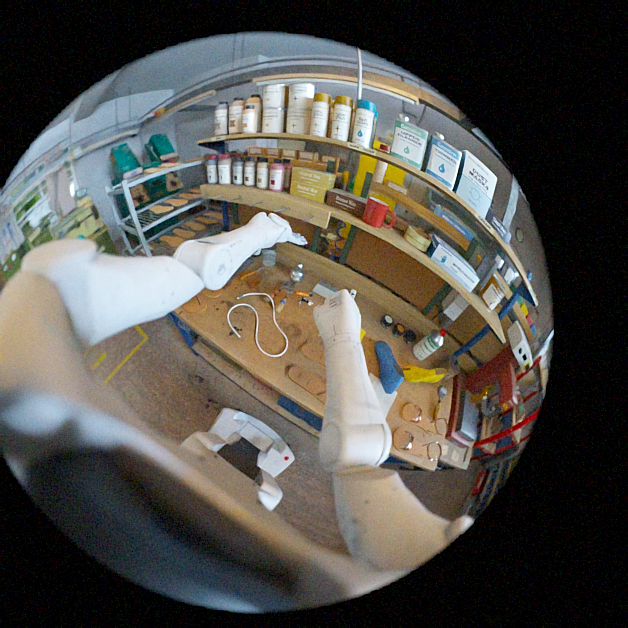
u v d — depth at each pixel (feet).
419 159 0.732
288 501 2.998
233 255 1.133
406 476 2.893
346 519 0.316
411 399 1.839
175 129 7.457
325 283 3.063
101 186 6.212
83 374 0.188
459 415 1.529
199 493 0.268
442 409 1.653
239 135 1.478
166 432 3.939
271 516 0.290
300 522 2.558
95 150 3.815
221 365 4.537
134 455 0.196
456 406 1.693
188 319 2.540
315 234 2.920
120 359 5.067
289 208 1.973
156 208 2.885
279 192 2.097
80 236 5.326
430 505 1.700
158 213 2.690
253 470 1.071
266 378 2.084
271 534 0.186
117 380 4.621
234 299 2.778
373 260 2.634
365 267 2.828
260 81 1.850
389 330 2.517
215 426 3.155
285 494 3.129
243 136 1.473
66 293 0.293
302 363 2.202
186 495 0.204
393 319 2.653
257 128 1.527
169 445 0.343
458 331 2.049
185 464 0.306
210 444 0.865
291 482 3.336
